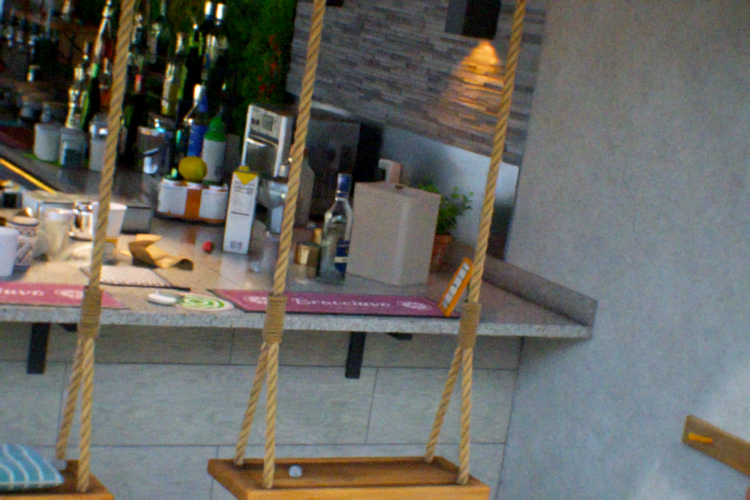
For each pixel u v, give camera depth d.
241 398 4.313
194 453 4.285
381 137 5.422
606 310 4.365
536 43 4.672
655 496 4.156
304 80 3.629
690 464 4.049
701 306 4.042
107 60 6.670
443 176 5.080
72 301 3.787
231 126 6.401
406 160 5.276
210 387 4.265
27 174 5.904
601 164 4.414
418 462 4.064
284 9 5.965
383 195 4.564
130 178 5.746
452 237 5.019
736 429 3.914
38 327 4.006
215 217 5.056
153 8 7.098
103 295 3.893
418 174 5.208
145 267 4.302
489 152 4.834
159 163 5.917
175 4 6.855
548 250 4.602
